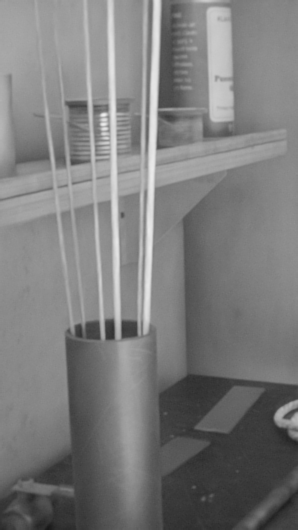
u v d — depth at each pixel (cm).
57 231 96.4
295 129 114.7
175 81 107.7
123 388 62.3
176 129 98.4
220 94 106.4
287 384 116.3
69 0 95.7
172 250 120.8
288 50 113.2
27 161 90.9
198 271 123.7
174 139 98.6
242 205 119.4
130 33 107.8
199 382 118.5
